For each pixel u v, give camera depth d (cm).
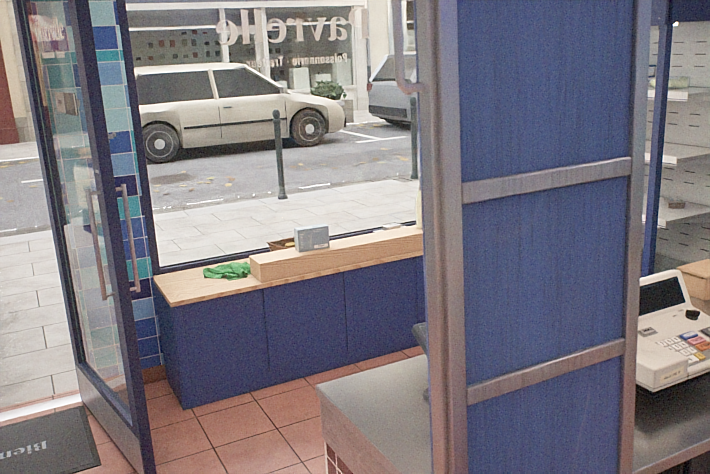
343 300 361.1
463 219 92.8
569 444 111.3
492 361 100.1
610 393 113.5
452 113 87.7
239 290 330.3
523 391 104.2
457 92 87.4
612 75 100.3
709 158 336.1
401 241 368.7
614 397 114.2
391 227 394.7
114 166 329.2
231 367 339.7
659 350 154.9
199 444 303.9
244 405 335.2
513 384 101.8
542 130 96.2
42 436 315.1
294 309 348.8
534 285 101.1
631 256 108.2
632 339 112.1
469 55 88.3
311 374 362.2
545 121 96.2
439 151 89.0
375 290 369.0
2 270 567.3
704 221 345.2
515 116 93.6
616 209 106.0
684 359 150.6
